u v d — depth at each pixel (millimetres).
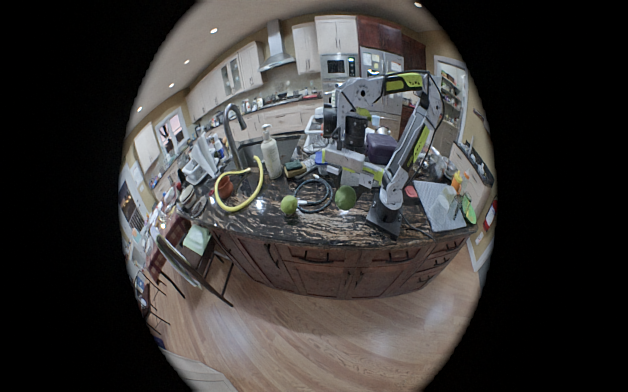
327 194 579
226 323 927
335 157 280
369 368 577
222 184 708
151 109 1212
